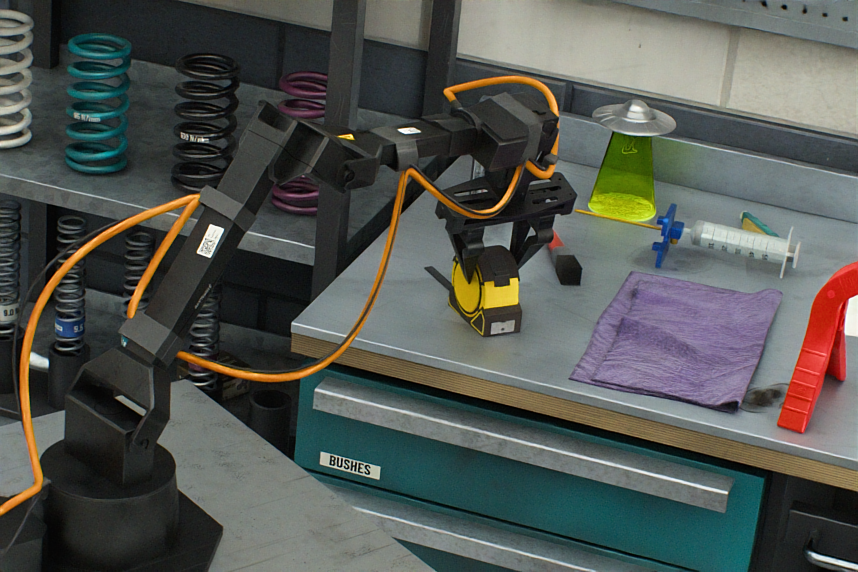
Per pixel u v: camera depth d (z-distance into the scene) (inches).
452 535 93.90
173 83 119.48
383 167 112.28
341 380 94.45
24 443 86.76
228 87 105.02
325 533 82.76
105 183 107.16
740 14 107.27
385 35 114.93
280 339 123.21
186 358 80.60
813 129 109.19
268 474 86.32
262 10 116.80
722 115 110.48
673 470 89.99
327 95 99.51
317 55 116.70
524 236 94.73
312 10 115.81
